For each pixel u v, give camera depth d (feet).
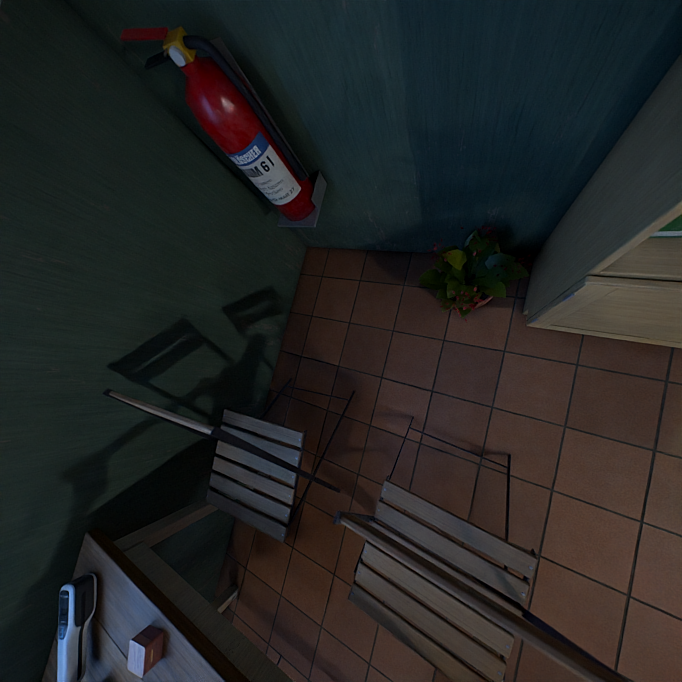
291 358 4.687
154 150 2.408
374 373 4.034
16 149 1.714
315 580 3.906
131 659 1.766
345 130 2.218
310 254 4.875
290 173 2.441
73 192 1.991
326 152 2.513
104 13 1.780
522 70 1.523
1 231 1.727
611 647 2.623
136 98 2.214
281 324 4.707
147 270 2.561
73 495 2.392
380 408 3.914
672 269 1.586
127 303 2.465
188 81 1.741
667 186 1.174
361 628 3.557
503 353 3.389
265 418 4.712
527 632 0.906
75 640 2.004
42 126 1.791
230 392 3.912
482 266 2.973
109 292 2.322
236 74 1.708
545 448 3.070
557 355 3.160
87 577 2.165
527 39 1.388
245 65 1.889
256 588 4.268
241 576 4.412
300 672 3.787
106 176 2.144
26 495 2.104
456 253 2.867
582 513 2.858
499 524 3.132
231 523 4.586
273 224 4.001
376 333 4.121
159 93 2.318
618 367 2.924
